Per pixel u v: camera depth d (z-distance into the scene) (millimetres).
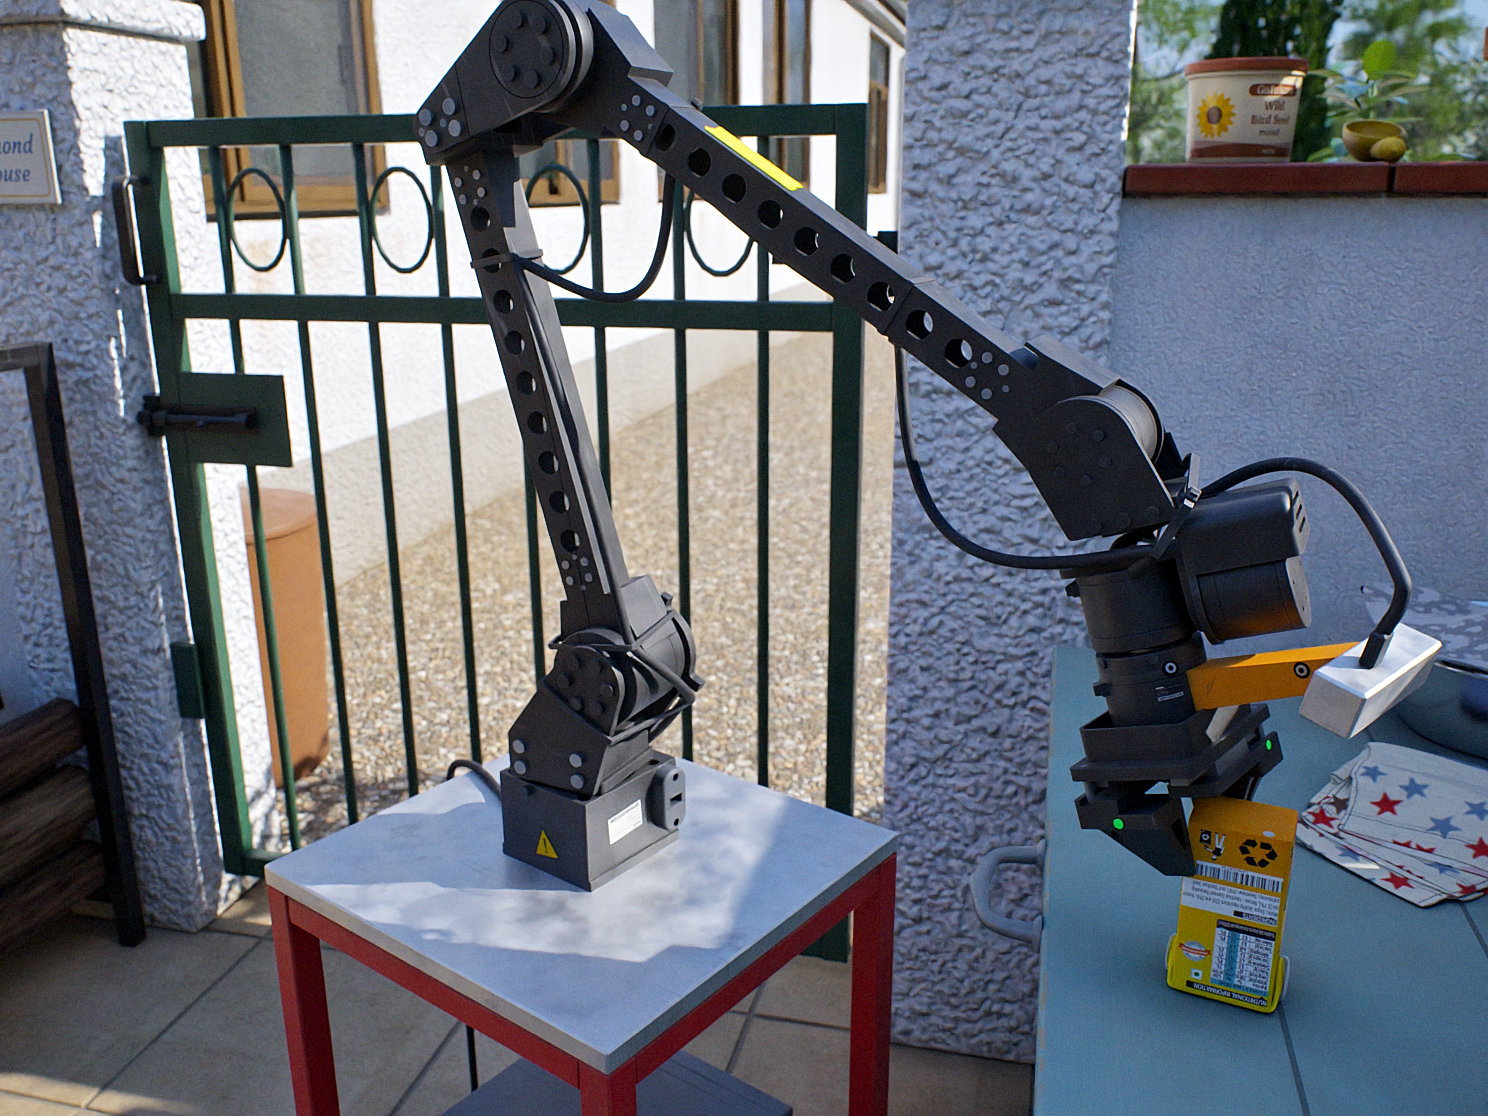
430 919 835
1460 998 689
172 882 1676
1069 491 655
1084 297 1185
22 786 1577
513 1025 757
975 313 700
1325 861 830
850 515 1344
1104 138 1143
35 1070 1431
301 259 1437
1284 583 620
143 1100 1383
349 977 1599
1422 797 855
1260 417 1188
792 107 1245
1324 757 981
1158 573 657
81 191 1421
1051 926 760
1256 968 670
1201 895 675
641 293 787
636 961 788
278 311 1450
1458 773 888
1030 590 1276
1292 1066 636
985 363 675
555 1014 738
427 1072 1426
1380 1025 667
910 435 730
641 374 5394
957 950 1411
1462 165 1074
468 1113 1006
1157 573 657
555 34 720
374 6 3191
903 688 1340
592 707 832
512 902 854
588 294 791
